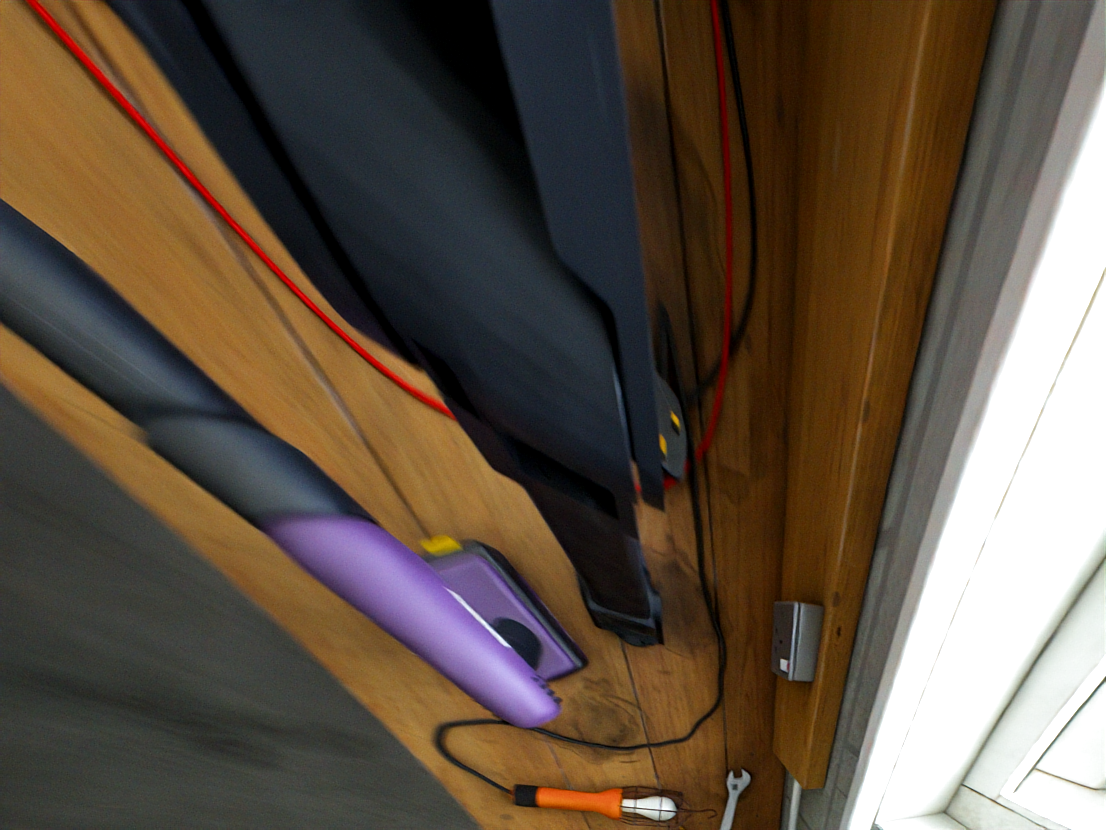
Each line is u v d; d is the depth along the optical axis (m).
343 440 0.312
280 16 0.088
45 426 0.750
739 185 0.313
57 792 1.006
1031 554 0.239
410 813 1.223
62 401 0.293
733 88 0.300
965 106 0.227
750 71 0.300
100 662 0.894
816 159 0.297
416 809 1.220
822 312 0.302
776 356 0.355
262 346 0.291
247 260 0.280
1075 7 0.195
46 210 0.269
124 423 0.298
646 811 0.554
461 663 0.245
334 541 0.207
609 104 0.087
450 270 0.100
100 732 0.956
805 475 0.355
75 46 0.252
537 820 0.551
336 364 0.298
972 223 0.233
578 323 0.106
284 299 0.286
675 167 0.303
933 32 0.214
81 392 0.292
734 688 0.528
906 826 0.394
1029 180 0.206
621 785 0.565
